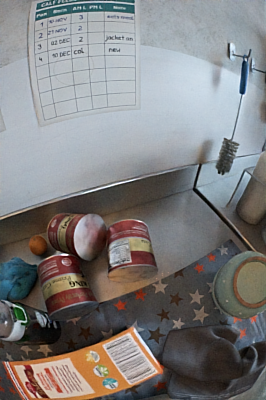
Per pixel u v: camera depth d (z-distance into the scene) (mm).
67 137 263
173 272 301
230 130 419
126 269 231
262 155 292
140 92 254
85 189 355
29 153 246
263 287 161
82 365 79
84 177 340
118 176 379
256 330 165
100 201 385
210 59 227
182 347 177
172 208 444
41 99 191
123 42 167
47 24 87
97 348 96
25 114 194
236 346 154
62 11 74
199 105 319
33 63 136
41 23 79
